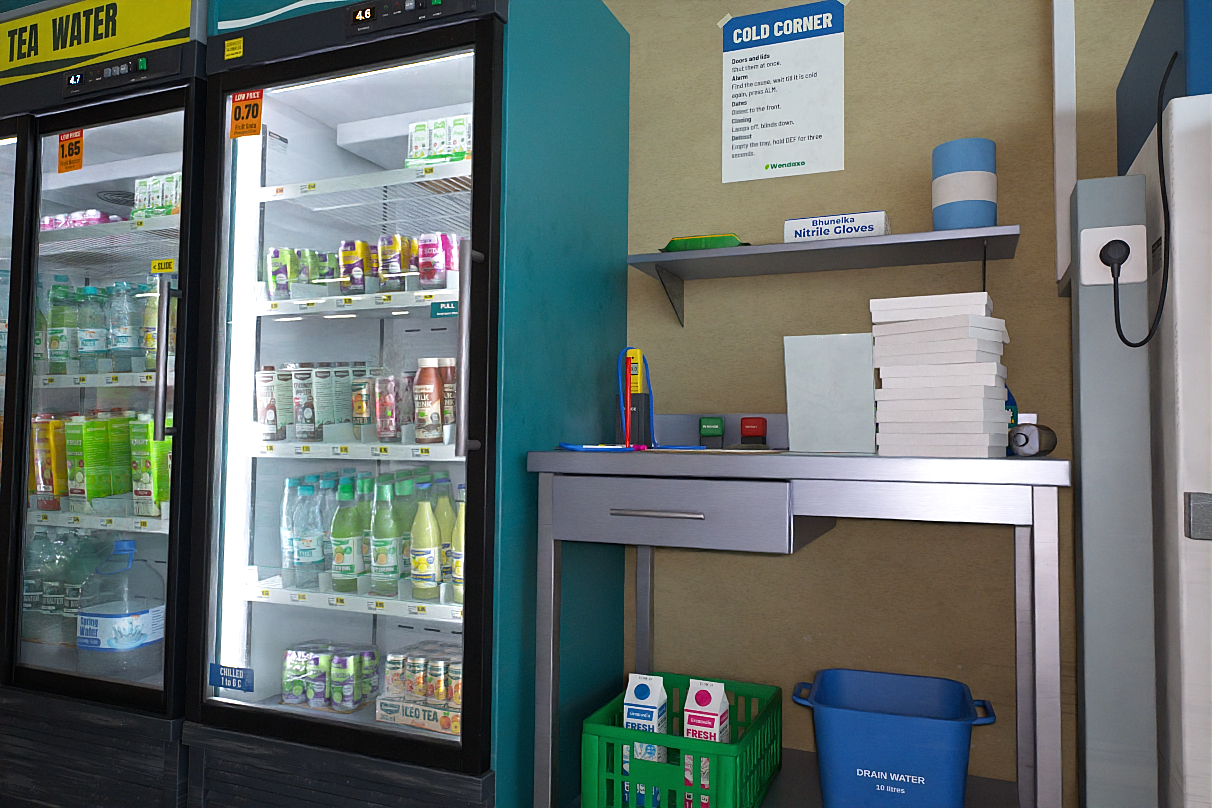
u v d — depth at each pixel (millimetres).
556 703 1595
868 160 2009
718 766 1490
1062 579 1810
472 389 1549
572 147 1872
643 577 2077
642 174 2229
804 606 2014
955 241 1723
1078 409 1286
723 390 2116
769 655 2040
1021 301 1867
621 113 2143
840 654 1977
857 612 1967
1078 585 1304
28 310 2075
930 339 1437
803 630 2012
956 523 1896
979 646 1865
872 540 1962
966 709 1488
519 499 1635
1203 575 1132
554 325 1782
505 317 1591
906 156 1976
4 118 2123
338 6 1724
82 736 1930
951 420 1392
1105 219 1267
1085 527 1257
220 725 1740
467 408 1492
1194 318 1150
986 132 1912
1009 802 1666
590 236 1958
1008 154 1892
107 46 1985
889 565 1945
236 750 1718
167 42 1909
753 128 2118
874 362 1509
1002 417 1405
